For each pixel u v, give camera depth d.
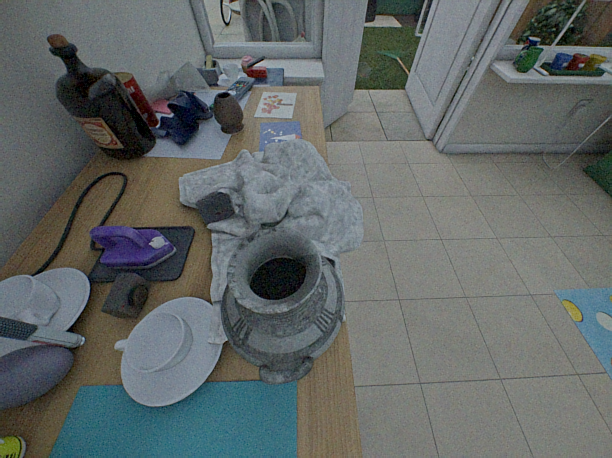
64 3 0.480
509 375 0.897
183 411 0.252
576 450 0.768
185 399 0.259
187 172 0.485
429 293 1.089
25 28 0.410
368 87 2.337
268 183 0.355
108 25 0.592
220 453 0.233
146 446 0.235
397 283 1.117
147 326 0.261
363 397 0.852
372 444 0.775
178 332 0.283
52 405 0.254
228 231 0.369
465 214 1.380
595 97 1.421
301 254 0.189
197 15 1.077
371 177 1.560
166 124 0.571
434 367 0.911
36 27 0.428
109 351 0.287
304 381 0.272
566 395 0.859
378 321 1.012
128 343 0.240
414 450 0.767
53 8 0.458
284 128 0.585
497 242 1.264
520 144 1.691
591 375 0.898
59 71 0.470
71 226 0.399
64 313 0.303
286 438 0.241
